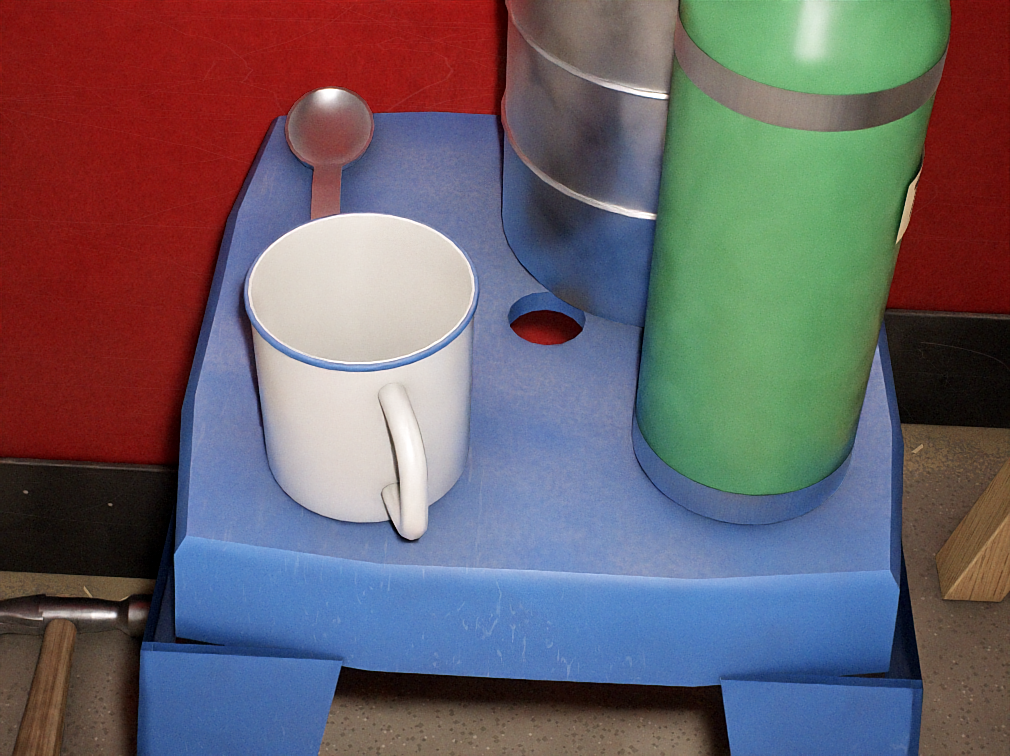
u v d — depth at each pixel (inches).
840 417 24.47
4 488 44.73
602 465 26.39
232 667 26.08
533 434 26.79
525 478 26.16
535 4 25.52
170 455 43.96
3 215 38.75
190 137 37.07
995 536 45.46
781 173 21.09
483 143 31.84
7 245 39.36
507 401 27.27
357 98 32.07
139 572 46.86
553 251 28.05
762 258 22.04
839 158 20.89
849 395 24.26
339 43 35.30
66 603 45.18
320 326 26.42
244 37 35.28
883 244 22.37
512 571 24.94
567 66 25.49
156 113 36.67
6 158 37.64
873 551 25.35
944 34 20.68
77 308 40.61
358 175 31.09
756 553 25.27
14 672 44.88
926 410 51.50
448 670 25.96
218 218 38.58
